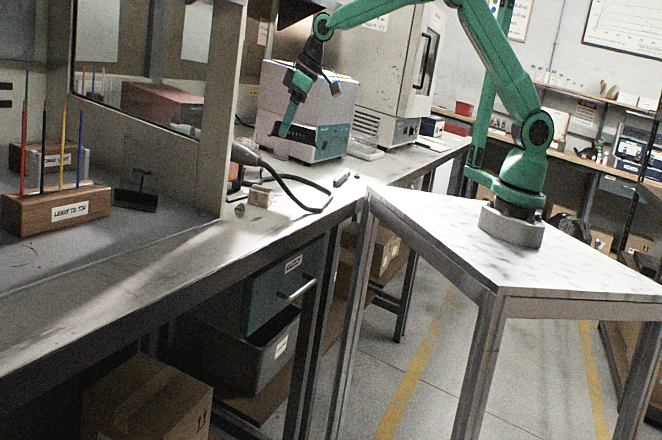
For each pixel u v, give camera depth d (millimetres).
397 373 2712
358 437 2182
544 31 5668
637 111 5418
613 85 5474
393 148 2547
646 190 3446
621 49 5389
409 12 2228
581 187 5719
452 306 3703
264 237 1017
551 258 1236
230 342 1880
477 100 6036
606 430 2716
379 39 2295
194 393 1509
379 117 2340
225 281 868
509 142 5250
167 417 1394
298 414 1552
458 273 1082
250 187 1183
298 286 1291
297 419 1553
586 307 1091
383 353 2863
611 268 1292
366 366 2699
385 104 2322
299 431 1670
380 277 3254
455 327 3398
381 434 2235
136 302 686
